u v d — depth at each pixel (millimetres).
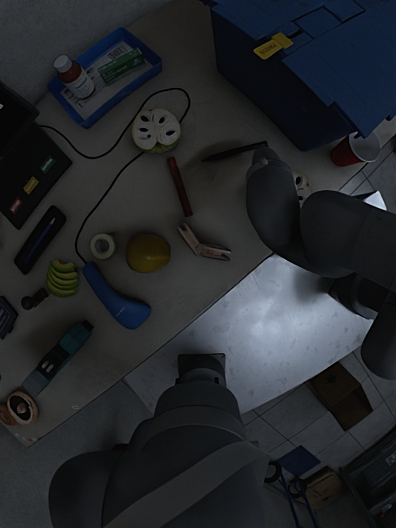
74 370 572
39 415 597
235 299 627
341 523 1396
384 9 221
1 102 316
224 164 508
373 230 209
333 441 1626
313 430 1603
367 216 217
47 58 397
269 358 648
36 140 467
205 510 77
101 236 509
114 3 370
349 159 436
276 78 341
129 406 1335
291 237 347
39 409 594
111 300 481
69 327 557
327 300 626
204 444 119
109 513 76
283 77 324
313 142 423
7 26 252
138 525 69
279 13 235
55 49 390
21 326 559
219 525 70
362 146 438
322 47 241
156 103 490
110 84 477
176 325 553
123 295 545
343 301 594
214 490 88
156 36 464
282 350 645
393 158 1341
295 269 616
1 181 478
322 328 637
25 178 483
